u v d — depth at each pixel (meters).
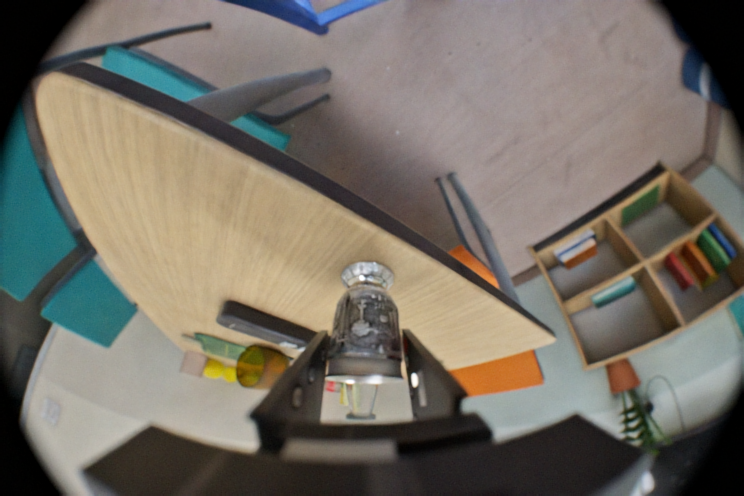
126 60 0.146
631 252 0.666
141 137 0.057
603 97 0.444
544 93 0.504
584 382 0.792
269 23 0.378
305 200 0.092
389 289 0.158
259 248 0.120
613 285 0.713
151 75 0.183
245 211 0.096
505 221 1.017
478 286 0.164
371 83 0.551
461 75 0.511
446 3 0.342
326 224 0.105
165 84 0.203
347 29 0.416
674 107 0.319
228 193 0.087
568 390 0.845
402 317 0.205
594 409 0.682
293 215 0.099
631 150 0.566
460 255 0.587
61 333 0.364
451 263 0.148
